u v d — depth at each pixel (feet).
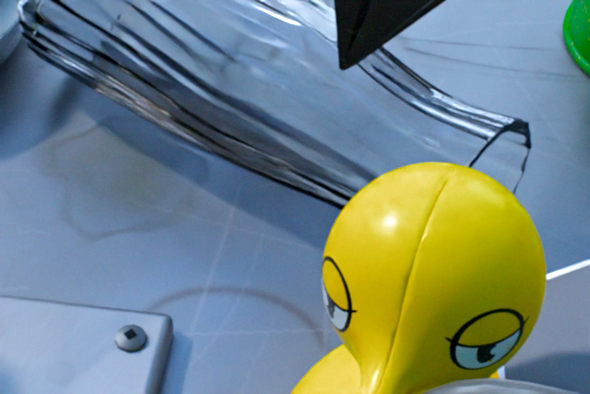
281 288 1.786
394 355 1.059
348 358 1.327
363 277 1.069
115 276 1.803
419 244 1.053
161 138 1.963
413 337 1.056
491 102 2.000
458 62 2.055
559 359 1.242
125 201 1.887
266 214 1.868
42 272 1.808
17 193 1.899
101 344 1.692
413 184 1.086
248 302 1.772
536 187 1.892
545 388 0.737
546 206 1.870
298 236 1.842
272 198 1.886
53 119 1.991
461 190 1.079
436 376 1.074
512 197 1.110
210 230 1.851
